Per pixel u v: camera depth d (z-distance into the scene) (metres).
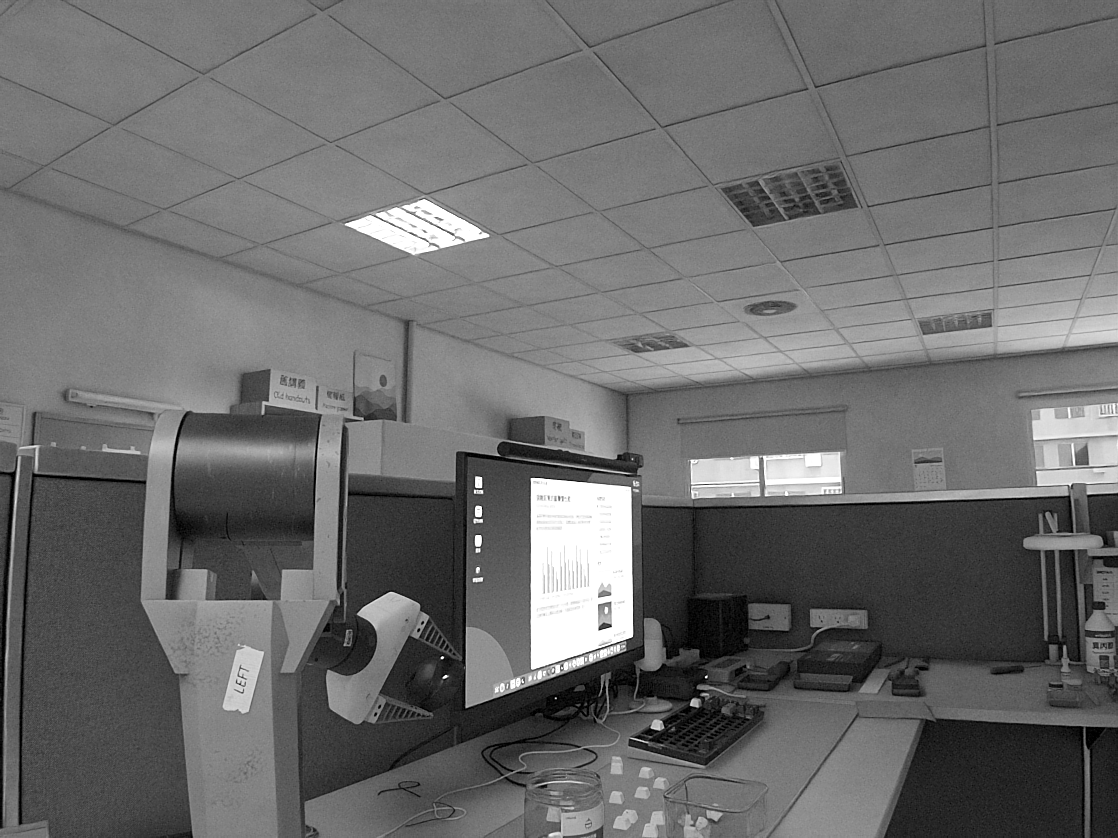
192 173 3.241
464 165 3.239
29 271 3.383
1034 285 4.833
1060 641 1.838
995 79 2.523
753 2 2.179
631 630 1.455
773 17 2.246
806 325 5.910
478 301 5.256
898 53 2.405
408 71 2.534
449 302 5.274
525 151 3.118
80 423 3.542
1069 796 1.769
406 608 0.732
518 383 7.033
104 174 3.209
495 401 6.687
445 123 2.886
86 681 0.777
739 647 2.159
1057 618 1.802
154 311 3.952
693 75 2.568
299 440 0.330
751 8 2.207
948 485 7.140
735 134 2.971
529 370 7.218
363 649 0.675
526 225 3.913
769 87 2.634
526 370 7.172
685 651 2.016
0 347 3.246
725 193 3.533
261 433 0.328
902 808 1.969
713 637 2.075
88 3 2.092
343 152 3.090
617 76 2.579
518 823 0.915
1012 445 6.892
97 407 3.636
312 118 2.821
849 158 3.145
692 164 3.224
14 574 0.723
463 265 4.515
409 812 0.954
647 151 3.120
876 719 1.379
